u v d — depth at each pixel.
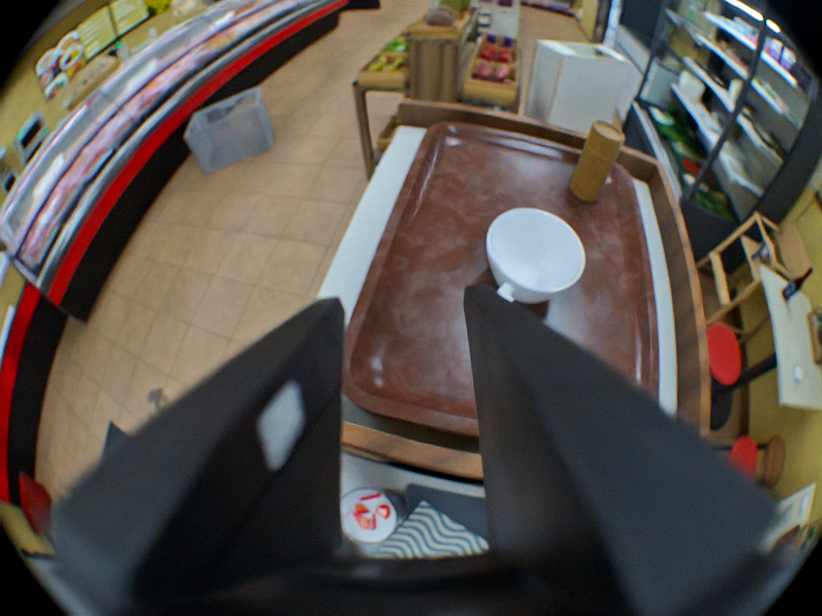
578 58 1.244
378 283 0.342
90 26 1.252
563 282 0.318
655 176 0.423
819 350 0.551
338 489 0.078
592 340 0.323
